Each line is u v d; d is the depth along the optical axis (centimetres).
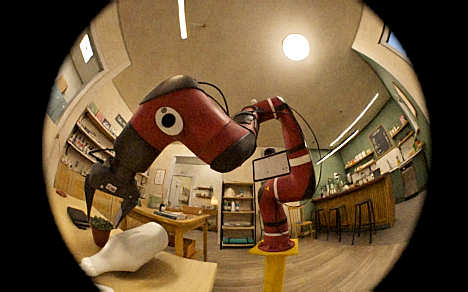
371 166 166.8
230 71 134.9
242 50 106.1
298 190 39.6
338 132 238.3
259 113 47.1
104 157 107.4
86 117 55.3
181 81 12.7
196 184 404.3
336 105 162.3
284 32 75.8
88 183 5.8
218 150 14.6
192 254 86.6
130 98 145.0
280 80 142.9
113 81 94.9
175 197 427.7
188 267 14.4
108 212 78.5
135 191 14.2
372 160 158.0
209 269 15.3
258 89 161.6
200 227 322.8
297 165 42.0
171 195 396.8
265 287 27.2
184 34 46.4
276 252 34.7
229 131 15.2
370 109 133.5
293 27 66.0
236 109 201.4
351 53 60.2
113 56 44.6
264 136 275.4
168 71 121.8
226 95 173.5
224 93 169.8
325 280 27.6
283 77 137.5
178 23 60.4
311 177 38.3
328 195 187.8
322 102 165.2
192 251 88.2
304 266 67.8
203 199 377.8
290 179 43.8
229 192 225.9
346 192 132.2
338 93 136.6
